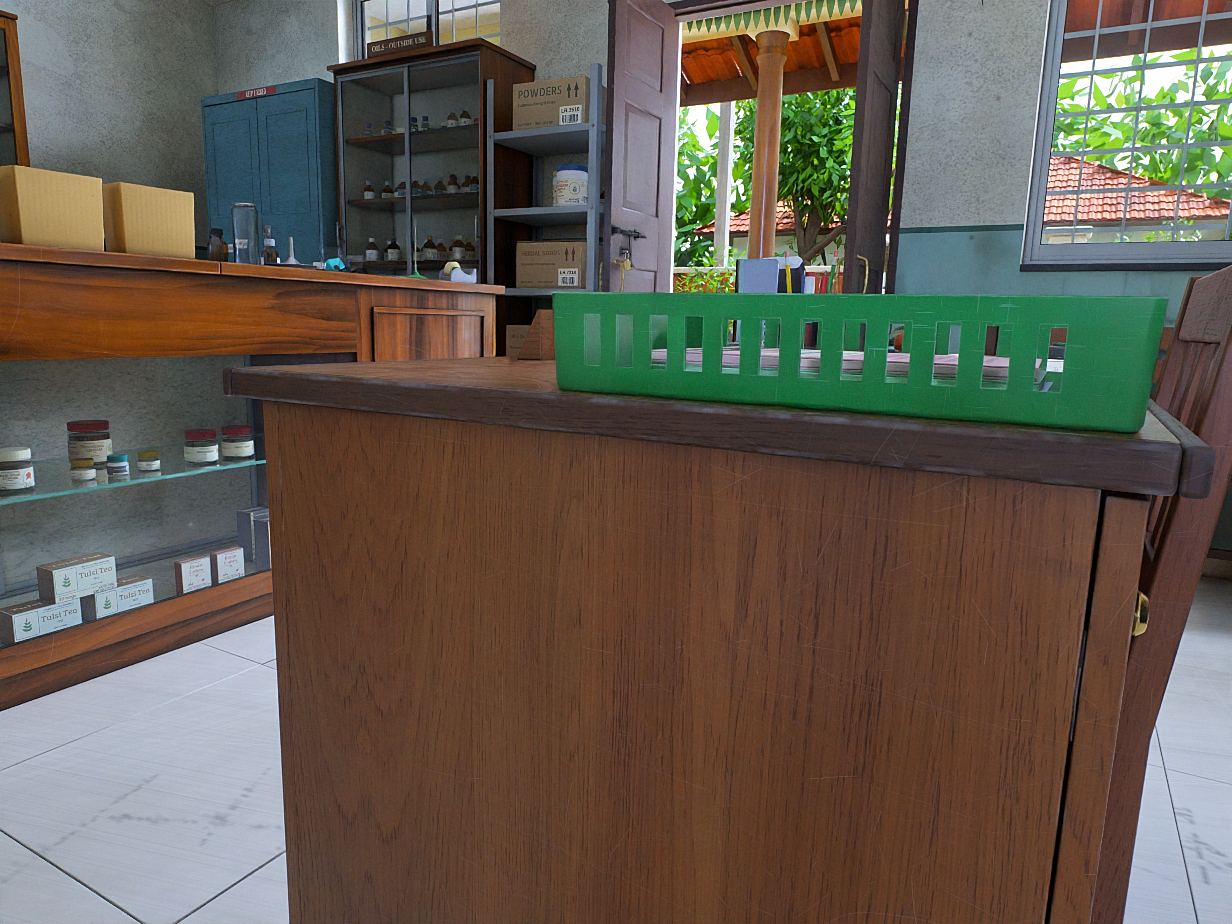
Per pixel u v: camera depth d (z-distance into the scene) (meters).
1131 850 0.729
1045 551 0.393
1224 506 2.674
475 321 2.691
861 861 0.462
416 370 0.692
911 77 2.959
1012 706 0.410
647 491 0.498
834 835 0.468
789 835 0.482
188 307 1.815
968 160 2.906
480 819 0.609
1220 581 2.674
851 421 0.416
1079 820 0.404
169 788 1.357
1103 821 0.399
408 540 0.606
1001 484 0.398
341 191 3.935
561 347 0.529
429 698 0.618
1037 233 2.925
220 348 1.894
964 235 2.946
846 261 2.677
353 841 0.687
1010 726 0.412
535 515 0.543
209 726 1.563
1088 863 0.405
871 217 2.819
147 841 1.221
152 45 4.468
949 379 0.456
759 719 0.482
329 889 0.713
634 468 0.500
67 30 4.095
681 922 0.530
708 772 0.504
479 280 3.615
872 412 0.440
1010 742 0.413
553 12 3.650
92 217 1.641
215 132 4.201
